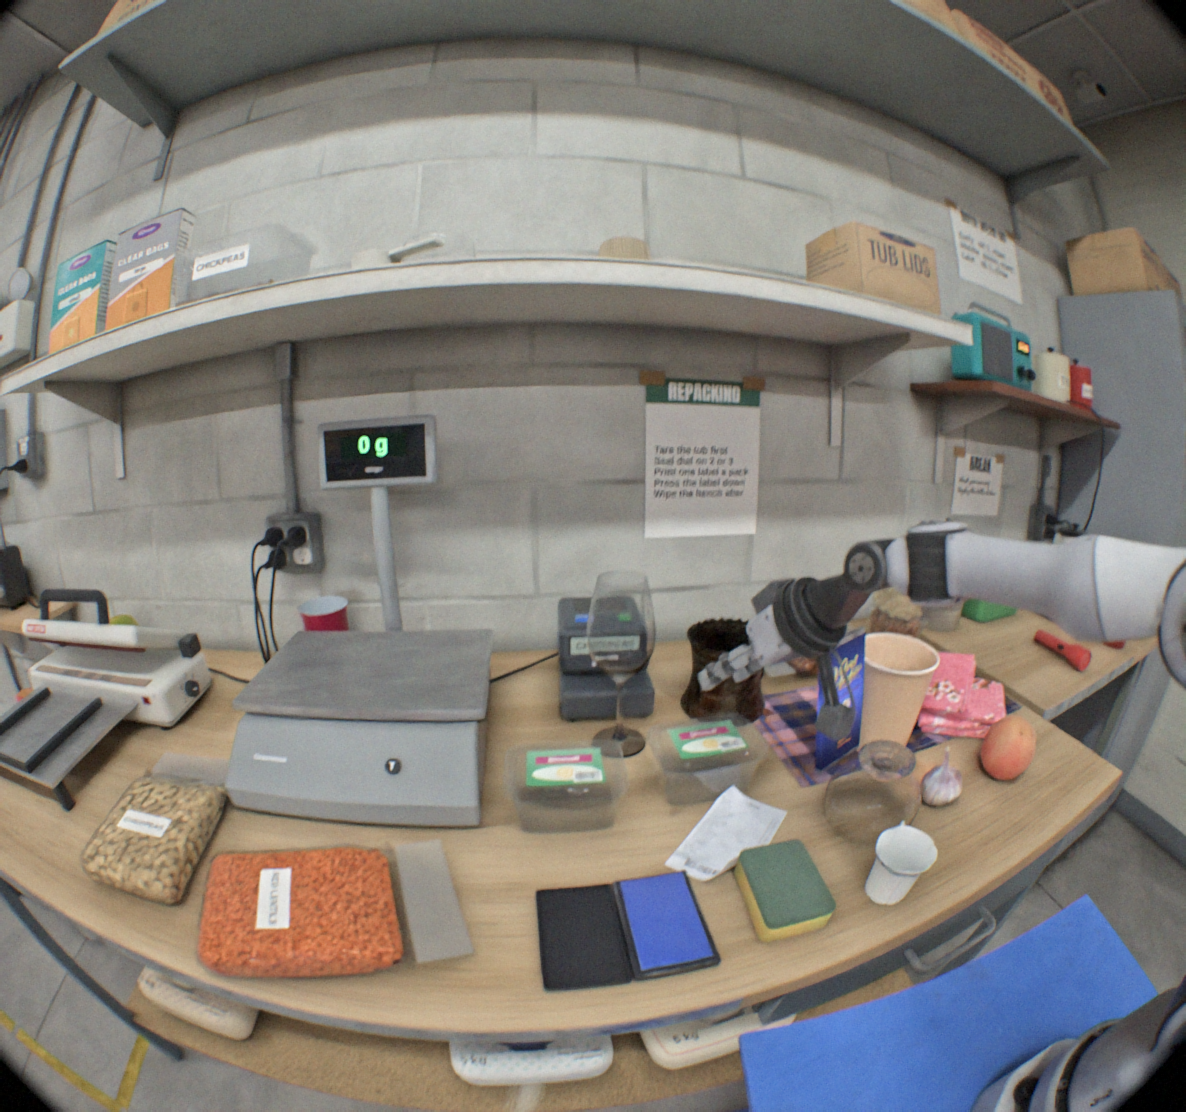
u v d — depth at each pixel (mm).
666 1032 541
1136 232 506
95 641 472
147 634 522
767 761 549
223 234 641
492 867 399
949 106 589
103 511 714
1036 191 799
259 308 470
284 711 478
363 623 845
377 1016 219
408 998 243
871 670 514
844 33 485
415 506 813
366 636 681
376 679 558
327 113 612
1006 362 727
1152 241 638
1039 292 872
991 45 384
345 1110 416
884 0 352
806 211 772
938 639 829
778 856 362
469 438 800
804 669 736
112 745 448
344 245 692
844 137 735
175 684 546
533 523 845
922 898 295
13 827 216
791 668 784
